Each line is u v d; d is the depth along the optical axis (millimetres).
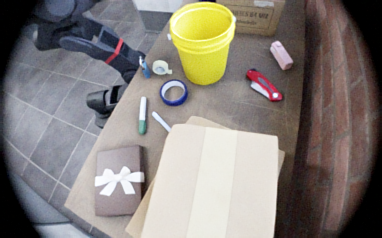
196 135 257
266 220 198
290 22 672
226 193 218
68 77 1828
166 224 210
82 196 469
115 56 795
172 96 579
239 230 198
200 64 481
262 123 500
